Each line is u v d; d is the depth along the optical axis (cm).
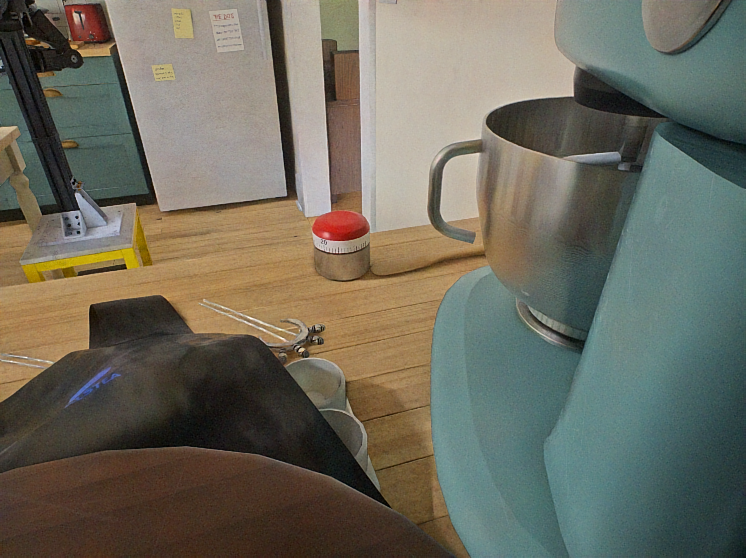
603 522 20.9
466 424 30.3
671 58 15.7
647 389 17.6
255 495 8.1
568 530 23.6
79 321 45.9
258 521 7.7
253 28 249.1
